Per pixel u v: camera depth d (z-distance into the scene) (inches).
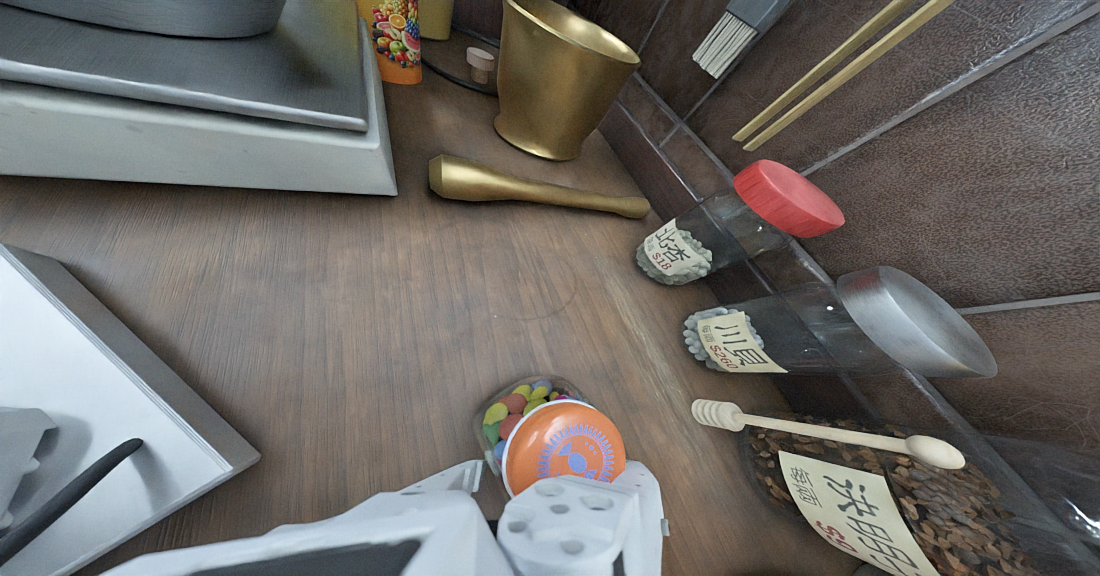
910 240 6.11
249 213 5.52
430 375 5.14
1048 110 4.55
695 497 5.75
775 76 7.78
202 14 4.10
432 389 5.03
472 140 9.77
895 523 4.17
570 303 7.36
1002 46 4.80
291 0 6.09
